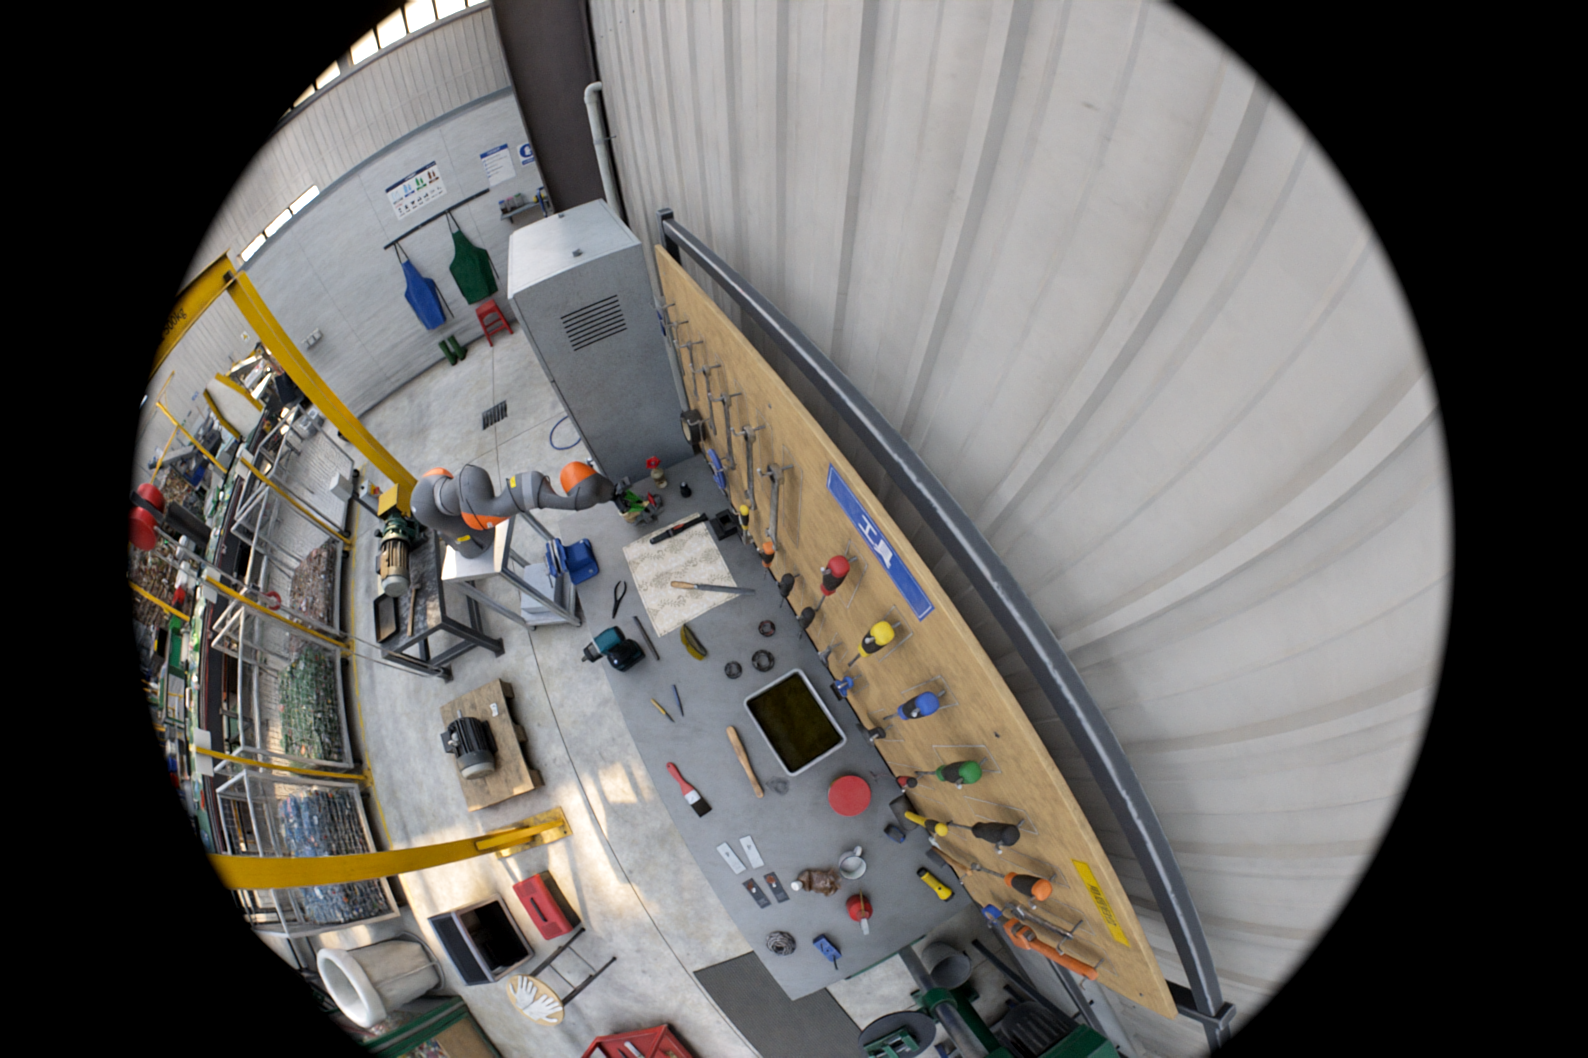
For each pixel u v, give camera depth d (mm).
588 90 971
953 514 441
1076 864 350
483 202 2577
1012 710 400
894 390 667
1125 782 301
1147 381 277
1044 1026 465
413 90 2532
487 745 1797
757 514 1185
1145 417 296
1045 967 992
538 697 2137
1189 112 90
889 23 217
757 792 1225
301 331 2026
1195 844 320
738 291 648
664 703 1389
